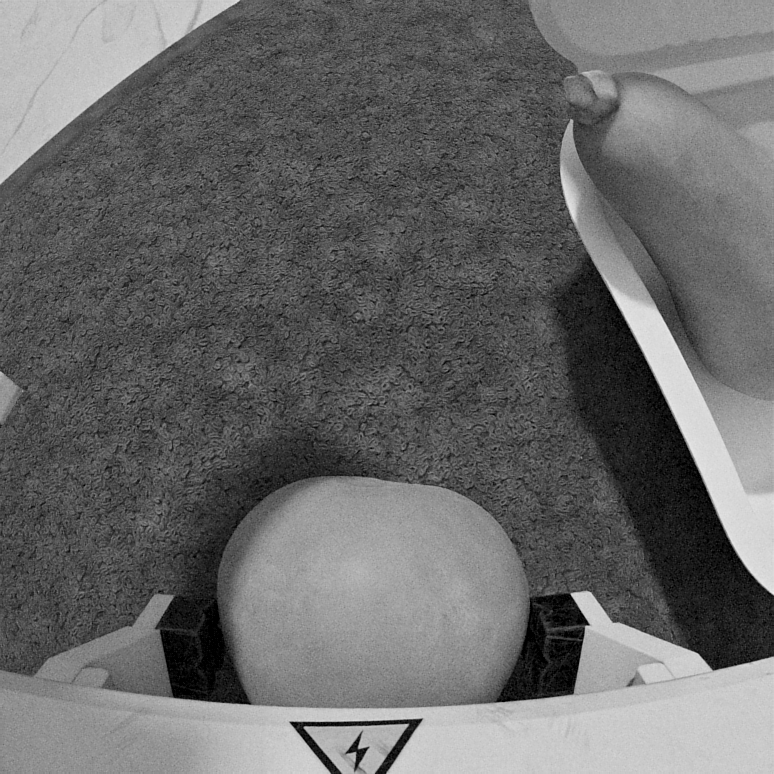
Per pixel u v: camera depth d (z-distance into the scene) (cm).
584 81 10.4
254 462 16.5
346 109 19.7
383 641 9.3
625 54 13.9
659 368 12.5
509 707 7.3
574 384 17.4
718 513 11.7
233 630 10.4
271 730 6.7
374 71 20.2
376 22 21.0
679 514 16.4
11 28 21.6
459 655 9.5
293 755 6.3
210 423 16.8
